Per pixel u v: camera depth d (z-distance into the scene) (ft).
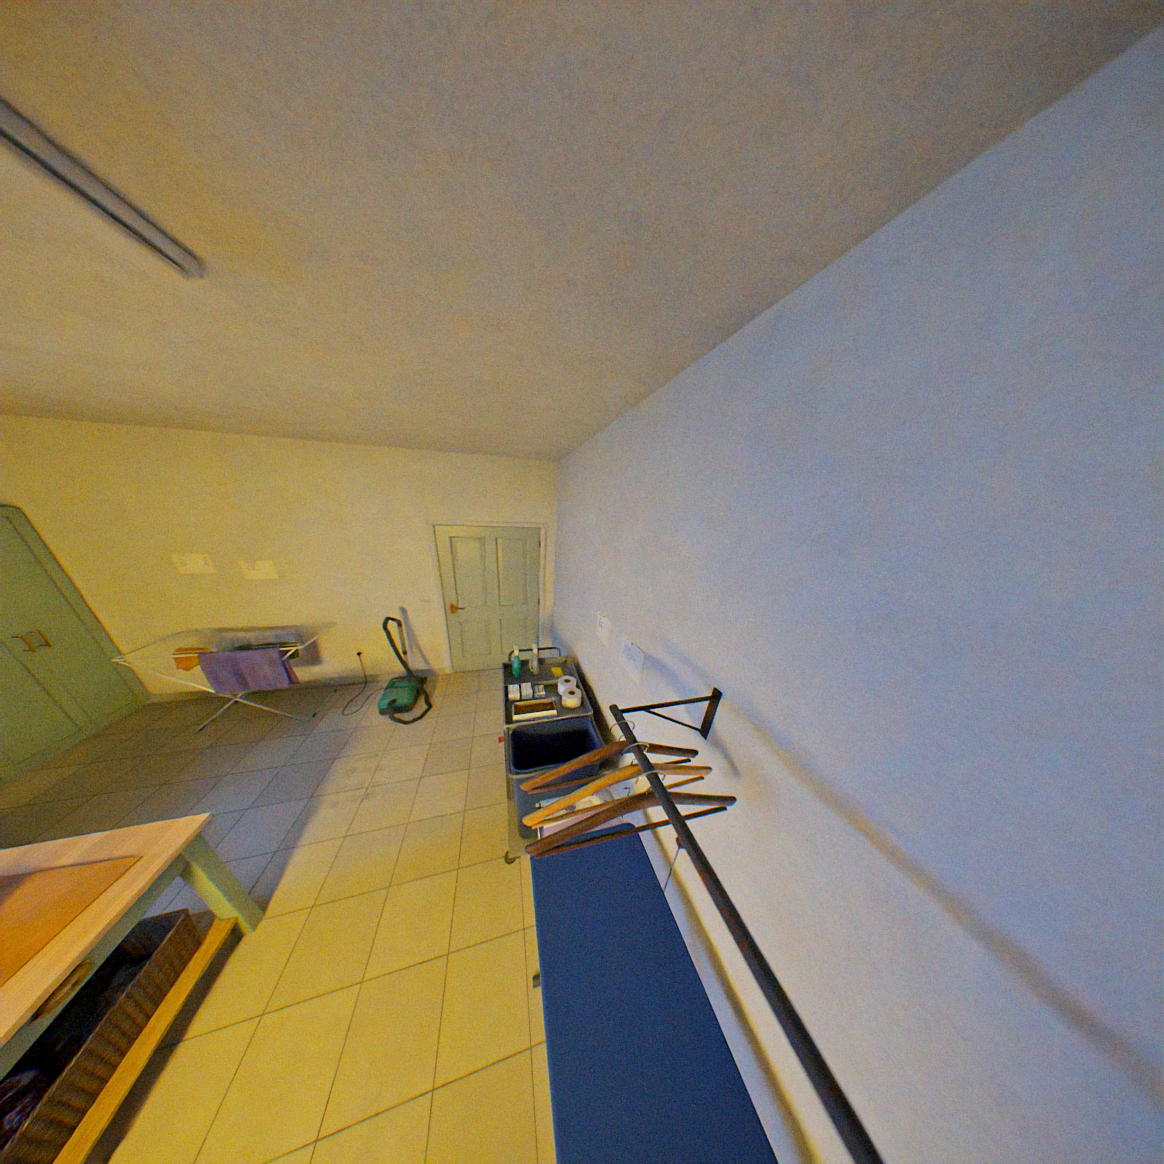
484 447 6.704
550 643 10.742
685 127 0.978
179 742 6.924
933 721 1.189
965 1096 1.145
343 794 5.877
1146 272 0.770
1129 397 0.796
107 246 1.379
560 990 2.245
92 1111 2.550
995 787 1.044
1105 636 0.842
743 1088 1.893
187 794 5.746
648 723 3.607
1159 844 0.783
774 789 1.919
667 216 1.276
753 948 1.001
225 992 3.490
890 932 1.354
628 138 1.014
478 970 3.736
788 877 1.847
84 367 3.167
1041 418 0.926
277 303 1.969
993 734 1.043
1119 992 0.843
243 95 0.947
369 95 0.934
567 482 7.298
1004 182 0.975
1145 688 0.792
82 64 0.893
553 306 1.881
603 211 1.266
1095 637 0.856
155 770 6.209
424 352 2.534
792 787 1.796
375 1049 3.170
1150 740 0.788
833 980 1.608
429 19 0.781
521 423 4.605
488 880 4.633
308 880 4.539
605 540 4.822
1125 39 0.765
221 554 7.200
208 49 0.851
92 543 6.533
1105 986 0.863
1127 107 0.784
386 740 7.238
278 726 7.530
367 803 5.723
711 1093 1.872
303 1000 3.458
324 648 8.764
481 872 4.729
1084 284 0.850
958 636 1.114
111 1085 2.665
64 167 1.122
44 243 1.561
